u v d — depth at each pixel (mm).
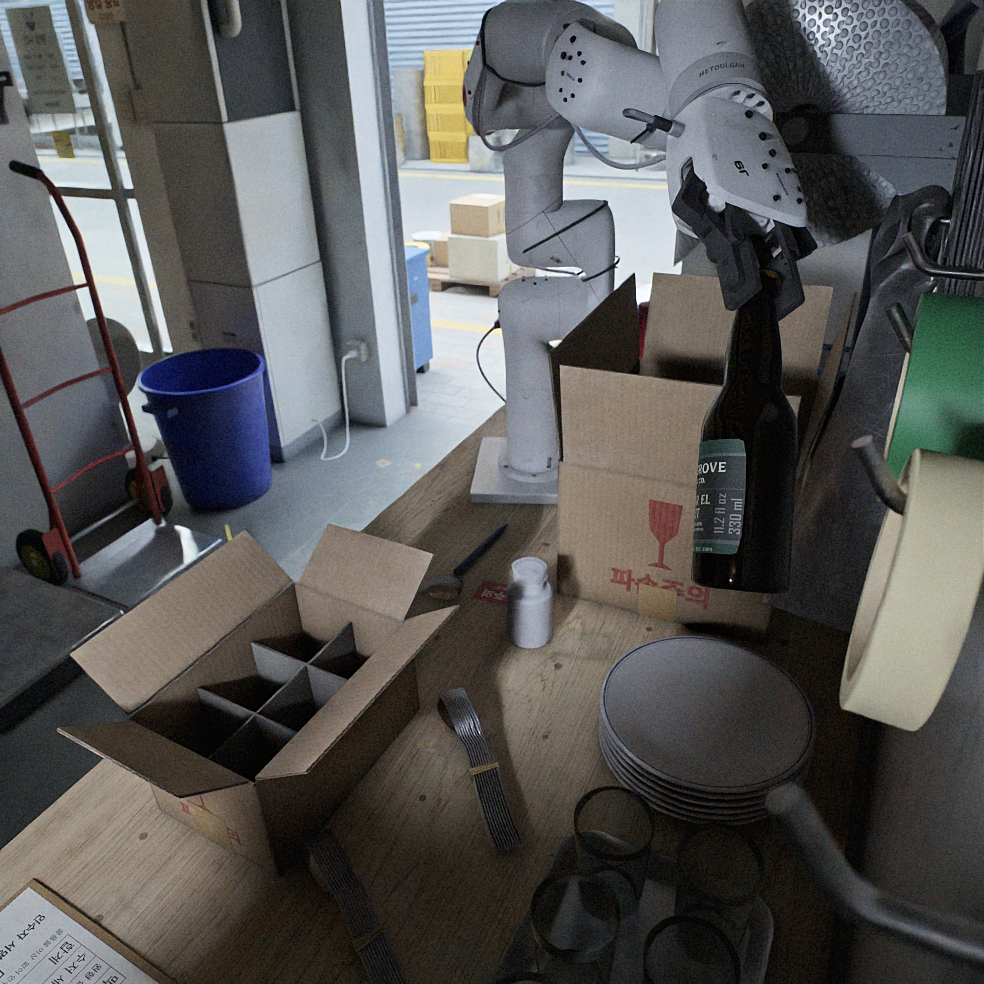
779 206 589
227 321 2947
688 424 862
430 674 948
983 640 417
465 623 1026
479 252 4868
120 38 3084
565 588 1060
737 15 638
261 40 2615
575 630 1006
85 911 703
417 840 755
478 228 4820
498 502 1275
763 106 618
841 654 951
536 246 1130
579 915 684
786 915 678
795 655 952
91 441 2778
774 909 683
